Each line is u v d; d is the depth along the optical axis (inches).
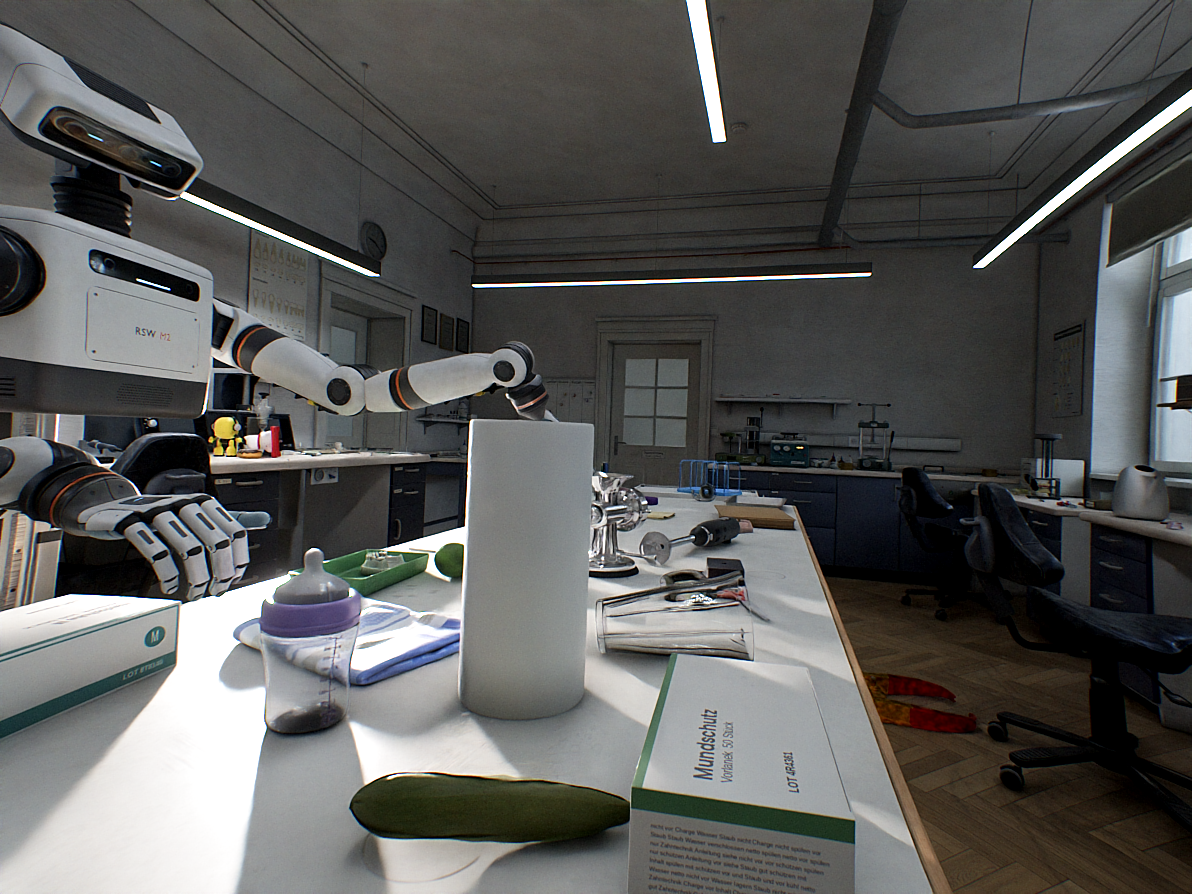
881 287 229.27
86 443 100.49
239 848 14.88
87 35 123.45
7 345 33.31
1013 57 143.88
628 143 189.55
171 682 23.89
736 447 240.94
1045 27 135.43
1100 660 81.95
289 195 167.58
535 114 174.55
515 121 178.87
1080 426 184.64
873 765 19.46
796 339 236.25
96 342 35.38
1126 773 81.84
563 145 192.42
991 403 219.68
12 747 20.14
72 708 21.99
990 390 219.83
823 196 224.75
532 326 262.90
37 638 21.44
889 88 155.73
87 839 15.75
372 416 222.38
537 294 262.60
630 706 23.02
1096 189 178.16
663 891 11.56
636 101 165.89
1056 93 158.11
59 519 23.01
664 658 28.11
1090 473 177.08
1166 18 138.40
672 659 18.43
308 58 152.35
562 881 13.92
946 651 136.94
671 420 256.42
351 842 15.01
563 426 22.02
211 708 21.77
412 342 226.06
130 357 37.38
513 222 261.38
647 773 12.16
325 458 127.13
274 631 19.77
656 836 11.60
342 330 212.07
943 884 14.57
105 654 22.74
